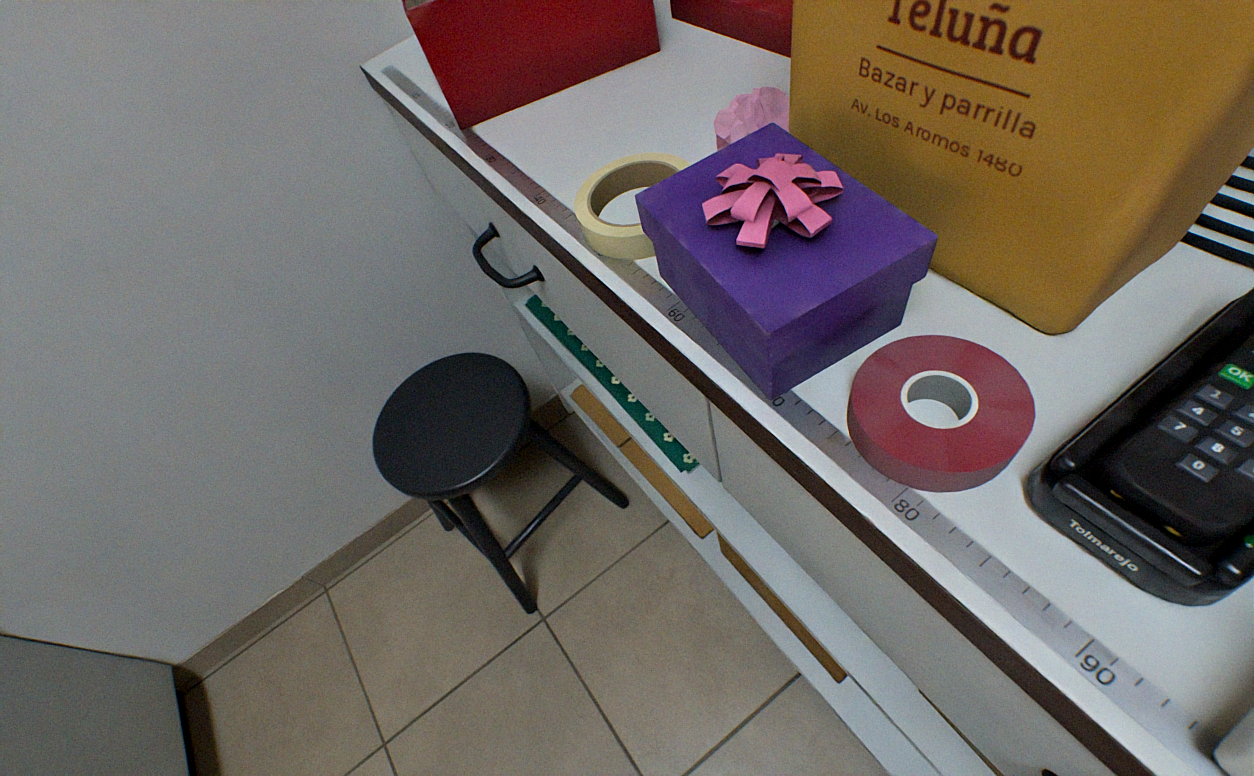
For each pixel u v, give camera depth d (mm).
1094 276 304
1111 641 264
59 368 797
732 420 398
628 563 1266
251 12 682
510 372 1029
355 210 890
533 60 591
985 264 354
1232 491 245
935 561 297
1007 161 303
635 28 596
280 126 767
